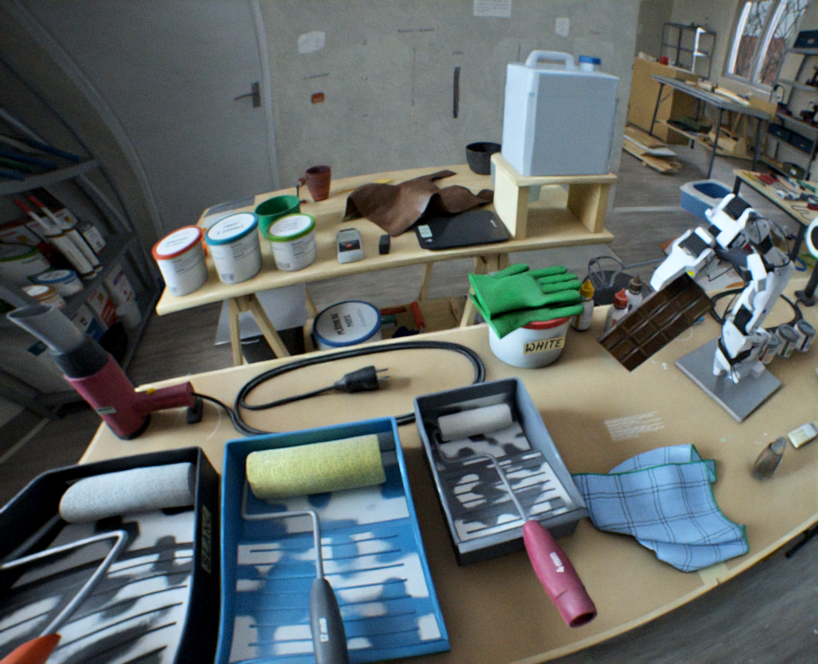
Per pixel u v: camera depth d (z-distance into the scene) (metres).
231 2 1.609
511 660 0.424
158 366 1.791
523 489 0.553
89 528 0.471
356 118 2.201
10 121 1.572
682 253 0.552
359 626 0.398
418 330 1.611
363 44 1.915
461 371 0.764
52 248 1.546
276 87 1.921
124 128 1.771
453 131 2.434
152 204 2.026
